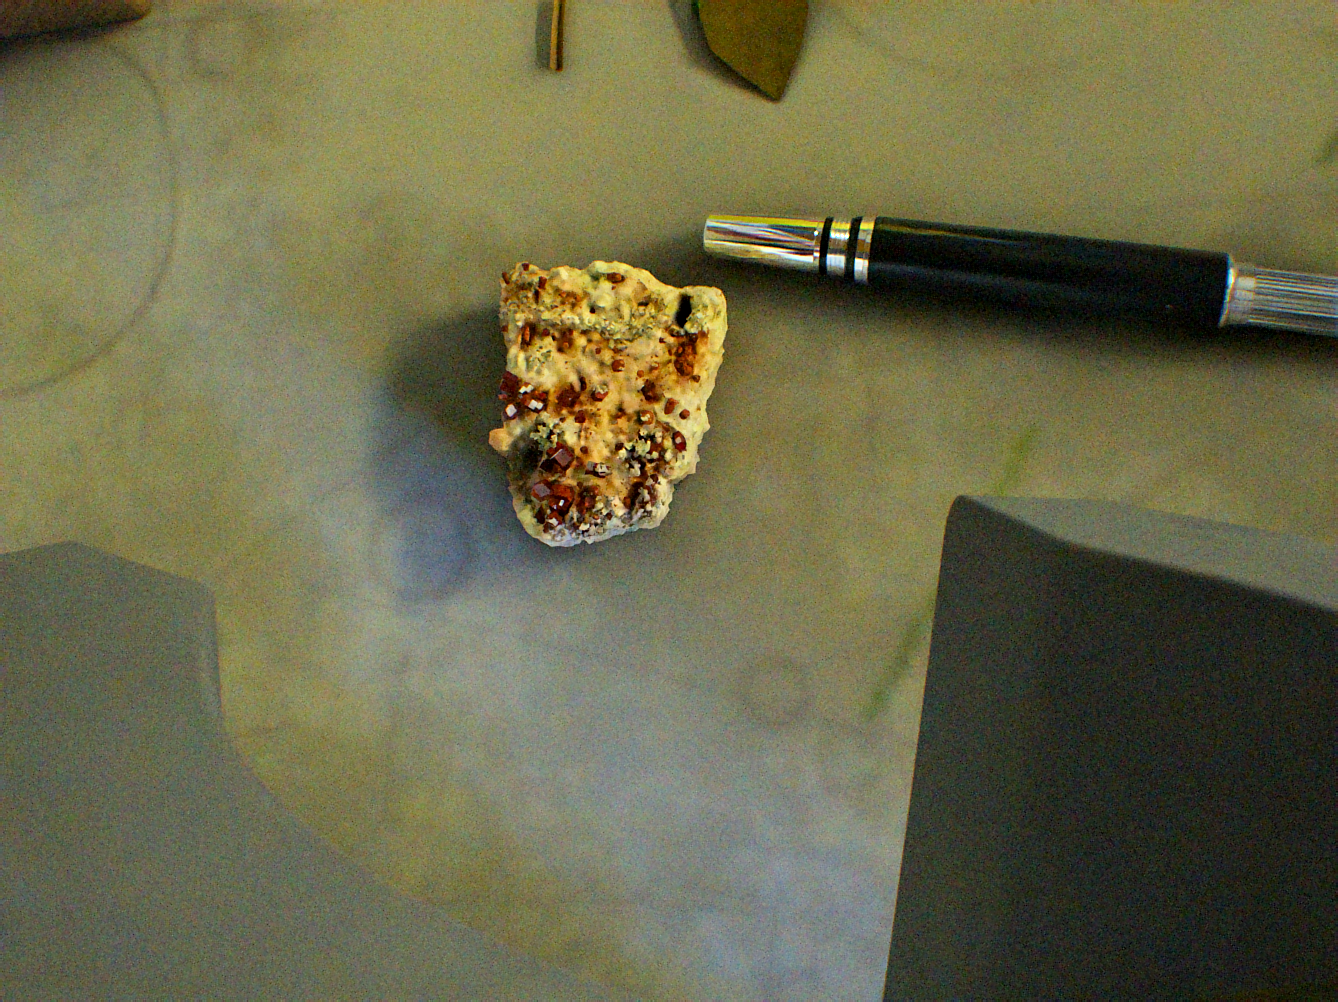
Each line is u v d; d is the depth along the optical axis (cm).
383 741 26.7
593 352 25.0
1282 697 7.3
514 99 27.9
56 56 30.1
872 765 25.1
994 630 10.0
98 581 7.8
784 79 26.8
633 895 25.5
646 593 26.2
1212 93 25.4
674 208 27.0
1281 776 7.3
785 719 25.4
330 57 28.8
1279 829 7.4
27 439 29.0
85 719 5.3
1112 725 8.5
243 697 27.4
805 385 26.1
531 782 26.1
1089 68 25.9
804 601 25.6
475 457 27.1
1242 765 7.6
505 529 26.8
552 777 26.1
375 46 28.6
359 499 27.4
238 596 27.7
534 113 27.8
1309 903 7.2
